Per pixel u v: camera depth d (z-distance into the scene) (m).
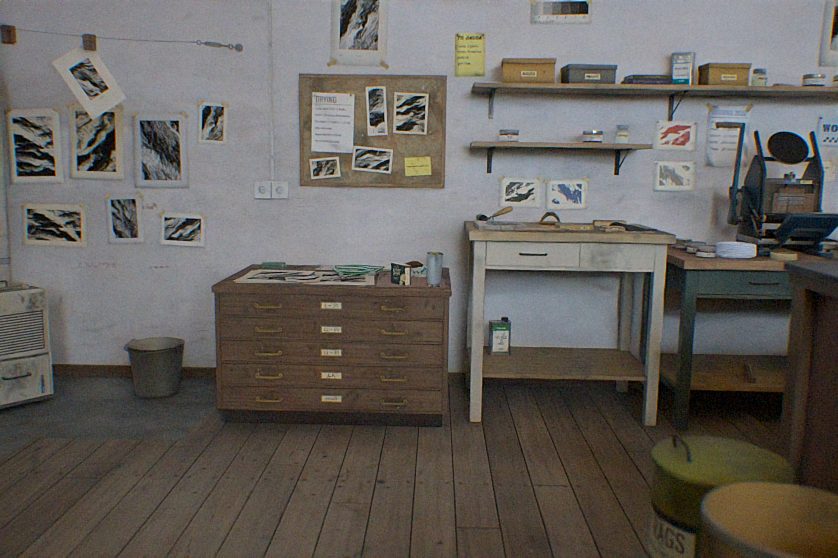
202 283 3.971
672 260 3.347
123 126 3.860
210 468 2.855
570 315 3.946
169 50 3.797
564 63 3.758
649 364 3.357
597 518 2.494
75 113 3.853
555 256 3.301
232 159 3.870
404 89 3.783
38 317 3.522
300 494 2.642
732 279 3.236
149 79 3.821
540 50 3.752
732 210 3.535
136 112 3.844
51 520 2.424
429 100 3.788
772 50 3.724
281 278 3.364
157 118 3.847
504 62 3.539
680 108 3.776
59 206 3.927
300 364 3.276
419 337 3.237
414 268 3.618
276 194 3.850
